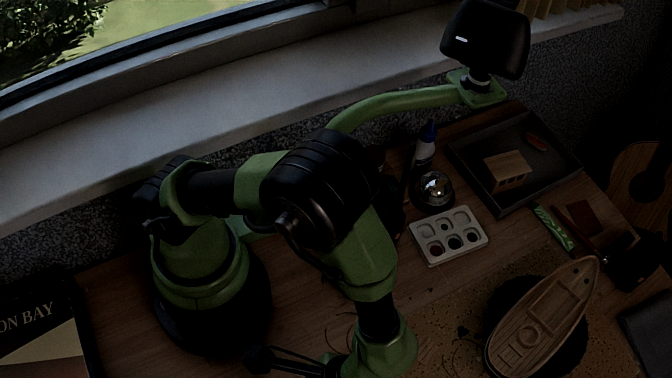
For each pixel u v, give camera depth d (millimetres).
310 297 796
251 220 376
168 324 707
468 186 939
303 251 339
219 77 744
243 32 733
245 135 700
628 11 1091
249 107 710
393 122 959
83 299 759
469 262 846
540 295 743
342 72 762
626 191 1374
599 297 813
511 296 781
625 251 870
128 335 739
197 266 590
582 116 1421
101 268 802
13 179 618
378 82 757
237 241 652
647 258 727
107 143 661
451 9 881
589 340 763
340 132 344
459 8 496
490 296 807
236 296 655
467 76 616
